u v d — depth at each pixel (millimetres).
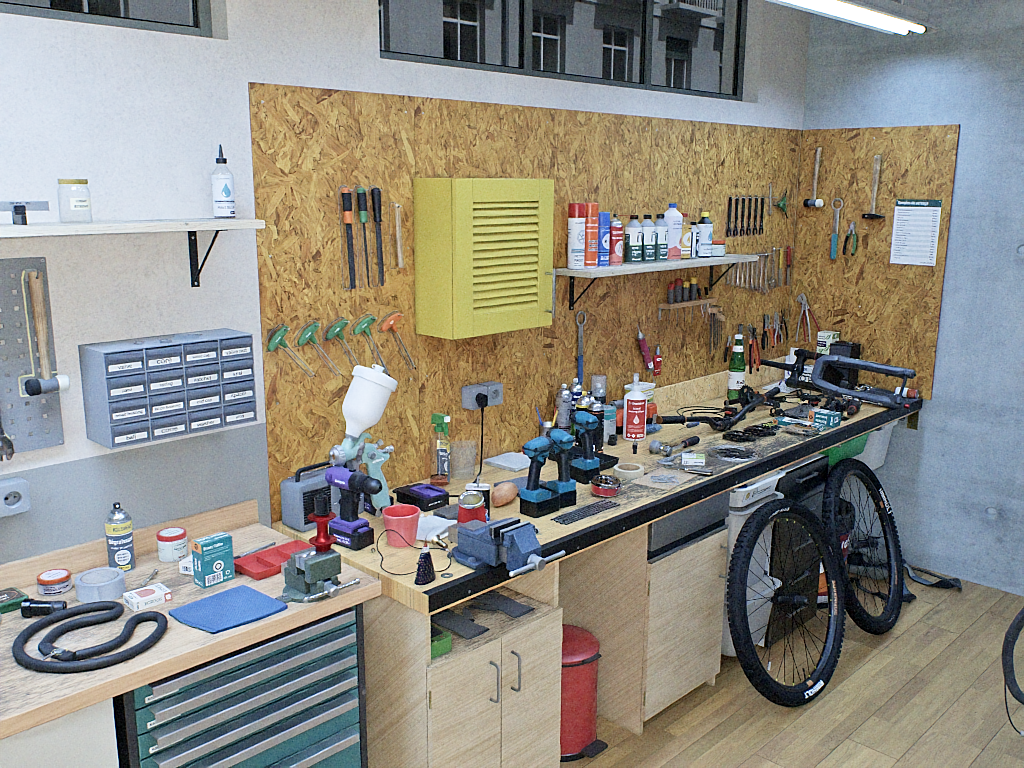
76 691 1846
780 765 3049
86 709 1922
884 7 3799
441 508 2871
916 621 4056
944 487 4484
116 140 2321
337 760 2429
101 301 2355
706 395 4418
